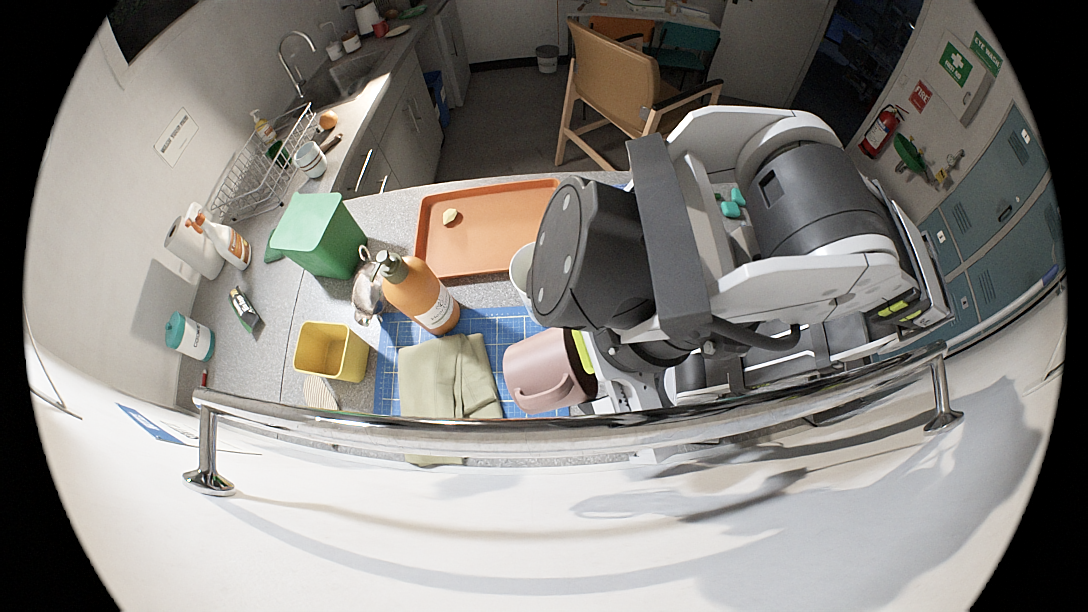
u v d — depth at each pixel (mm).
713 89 1158
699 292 82
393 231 693
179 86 406
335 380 564
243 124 816
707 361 369
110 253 282
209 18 376
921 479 67
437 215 699
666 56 1817
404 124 1317
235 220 774
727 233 149
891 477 95
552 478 443
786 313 98
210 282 690
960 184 480
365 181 1028
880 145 1163
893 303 92
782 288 80
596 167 1929
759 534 112
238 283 676
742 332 86
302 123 963
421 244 668
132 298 389
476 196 713
